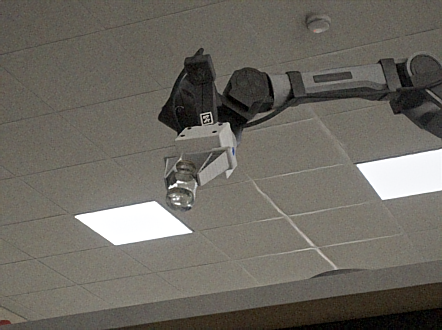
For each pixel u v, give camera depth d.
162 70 5.439
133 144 6.162
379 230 7.365
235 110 1.617
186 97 1.600
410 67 1.697
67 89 5.594
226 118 1.604
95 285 8.254
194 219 7.146
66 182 6.601
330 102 5.761
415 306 1.336
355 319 1.375
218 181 6.624
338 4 4.945
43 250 7.593
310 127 6.011
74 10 4.955
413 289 1.280
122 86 5.575
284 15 5.017
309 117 5.907
